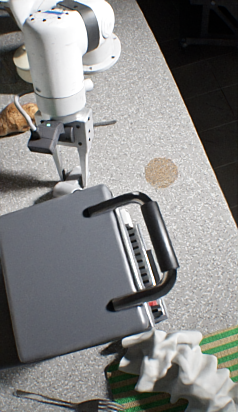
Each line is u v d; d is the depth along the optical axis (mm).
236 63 1712
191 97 1685
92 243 338
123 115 669
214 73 1710
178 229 581
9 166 671
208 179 601
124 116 668
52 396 525
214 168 1550
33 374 541
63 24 389
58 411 516
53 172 652
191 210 588
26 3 442
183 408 489
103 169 638
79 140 524
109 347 538
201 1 1409
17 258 345
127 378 516
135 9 756
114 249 333
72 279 330
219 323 525
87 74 713
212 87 1686
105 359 533
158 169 620
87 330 313
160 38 1832
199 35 1652
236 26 1643
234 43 1588
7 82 740
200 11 1706
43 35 389
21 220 358
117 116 670
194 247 568
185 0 1747
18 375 543
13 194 650
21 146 681
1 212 641
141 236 571
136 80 690
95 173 638
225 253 557
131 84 689
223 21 1664
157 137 643
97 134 664
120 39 731
